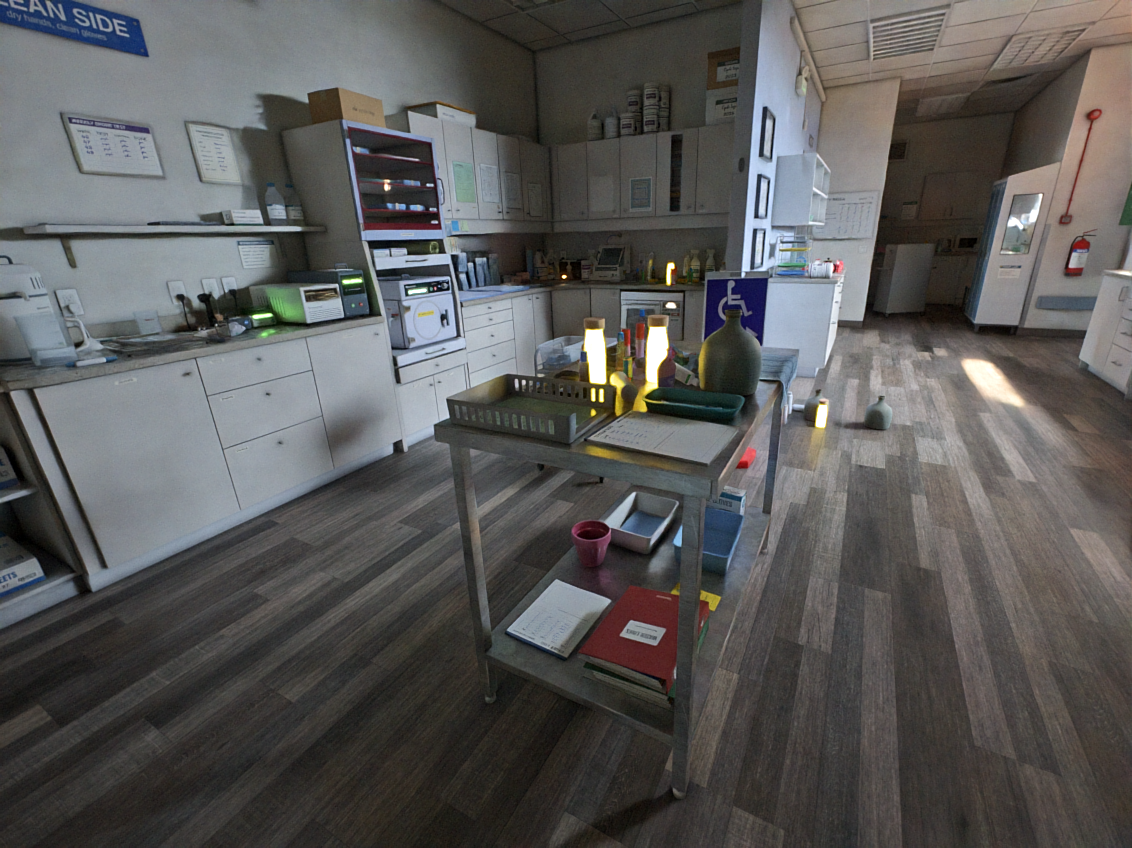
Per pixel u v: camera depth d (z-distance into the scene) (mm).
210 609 1946
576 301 4738
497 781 1295
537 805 1238
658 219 4537
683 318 4416
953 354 5487
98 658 1727
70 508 1929
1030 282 6104
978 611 1817
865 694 1506
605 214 4738
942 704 1467
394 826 1202
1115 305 4252
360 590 2027
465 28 4114
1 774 1351
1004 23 4583
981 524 2346
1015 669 1575
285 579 2108
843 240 6892
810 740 1375
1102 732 1373
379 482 2942
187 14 2514
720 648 1433
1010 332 6379
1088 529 2283
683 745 1174
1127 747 1332
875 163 6463
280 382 2555
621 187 4586
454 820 1211
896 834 1156
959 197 8505
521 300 4262
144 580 2129
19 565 1895
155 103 2452
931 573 2024
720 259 4691
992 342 5995
